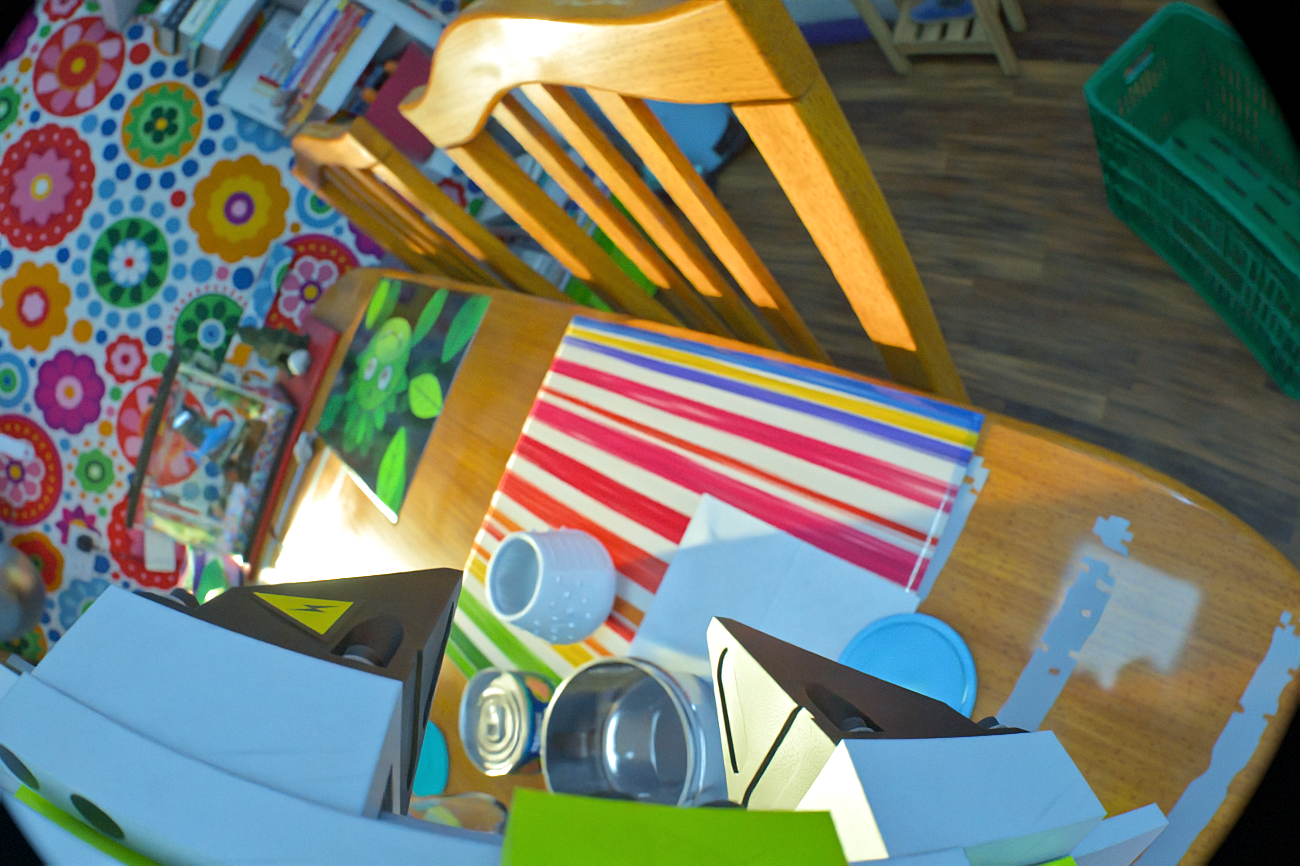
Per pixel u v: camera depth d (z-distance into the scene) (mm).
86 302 1096
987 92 1154
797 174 285
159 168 1128
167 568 1340
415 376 805
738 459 425
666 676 351
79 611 1209
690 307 561
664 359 503
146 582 1340
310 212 1415
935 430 336
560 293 878
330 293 1260
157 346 1249
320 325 1180
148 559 1301
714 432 446
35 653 1117
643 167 1638
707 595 406
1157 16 607
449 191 1636
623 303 646
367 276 1105
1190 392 737
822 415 391
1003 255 1053
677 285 541
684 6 222
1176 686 198
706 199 379
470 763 506
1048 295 969
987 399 1009
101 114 979
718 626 133
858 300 358
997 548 291
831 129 258
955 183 1166
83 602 1216
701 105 1535
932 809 62
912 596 314
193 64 1007
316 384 1090
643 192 421
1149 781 188
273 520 1078
